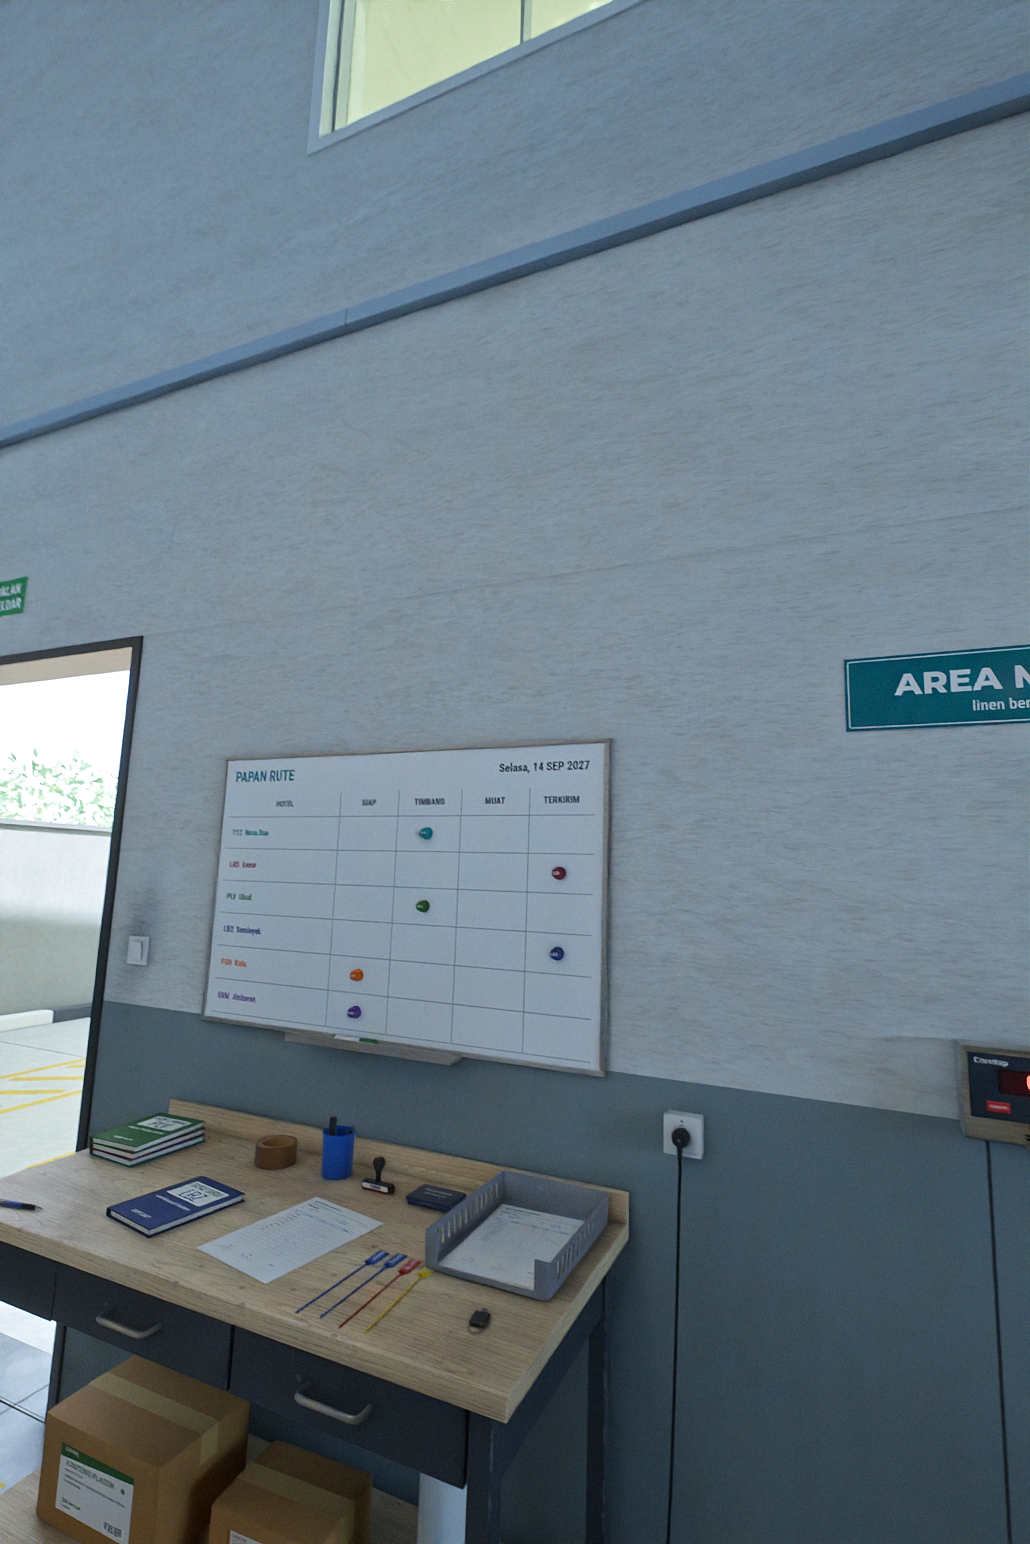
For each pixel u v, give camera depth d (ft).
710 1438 4.915
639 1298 5.222
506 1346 3.834
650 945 5.558
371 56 12.001
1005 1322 4.383
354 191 8.066
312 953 6.746
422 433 7.180
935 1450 4.427
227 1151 6.363
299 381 7.974
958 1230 4.540
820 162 5.796
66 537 9.241
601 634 6.098
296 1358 4.046
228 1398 5.651
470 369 7.058
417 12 11.392
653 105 6.661
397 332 7.506
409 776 6.605
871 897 5.005
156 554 8.502
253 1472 5.210
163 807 7.852
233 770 7.471
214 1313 4.188
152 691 8.188
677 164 6.469
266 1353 4.126
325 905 6.767
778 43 6.245
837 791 5.190
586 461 6.397
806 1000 5.073
